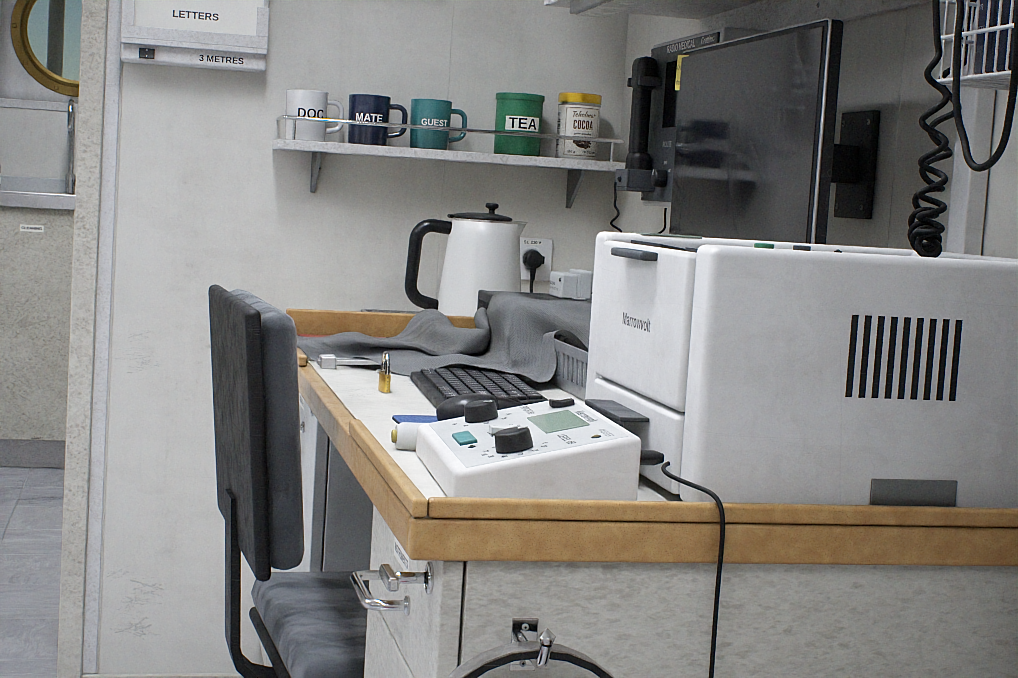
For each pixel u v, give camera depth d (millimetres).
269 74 3015
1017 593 1377
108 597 3049
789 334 1322
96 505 3022
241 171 3022
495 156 2996
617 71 3163
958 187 1780
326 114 2973
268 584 2070
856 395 1341
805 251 1325
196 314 3031
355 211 3077
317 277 3074
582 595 1290
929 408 1357
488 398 1692
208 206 3015
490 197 3132
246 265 3042
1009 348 1368
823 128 1796
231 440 1883
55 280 5181
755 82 1989
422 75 3078
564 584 1285
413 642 1380
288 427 1722
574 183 3106
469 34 3090
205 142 3002
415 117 2997
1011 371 1371
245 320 1695
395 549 1496
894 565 1348
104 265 2980
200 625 3093
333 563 2256
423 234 2814
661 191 2568
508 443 1322
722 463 1321
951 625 1366
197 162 3002
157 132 2980
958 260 1355
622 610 1299
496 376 2047
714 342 1308
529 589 1279
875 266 1333
